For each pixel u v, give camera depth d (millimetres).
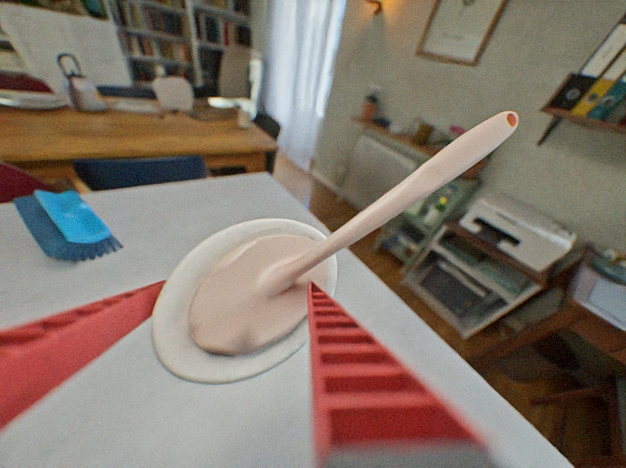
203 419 345
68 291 452
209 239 148
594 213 1124
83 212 531
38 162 846
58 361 83
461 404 433
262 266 151
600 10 934
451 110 1477
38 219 493
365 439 58
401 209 149
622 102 962
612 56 812
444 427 56
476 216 1247
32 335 83
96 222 521
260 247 154
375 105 1899
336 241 142
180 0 2376
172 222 661
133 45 2386
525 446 399
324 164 2653
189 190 801
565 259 1261
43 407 321
